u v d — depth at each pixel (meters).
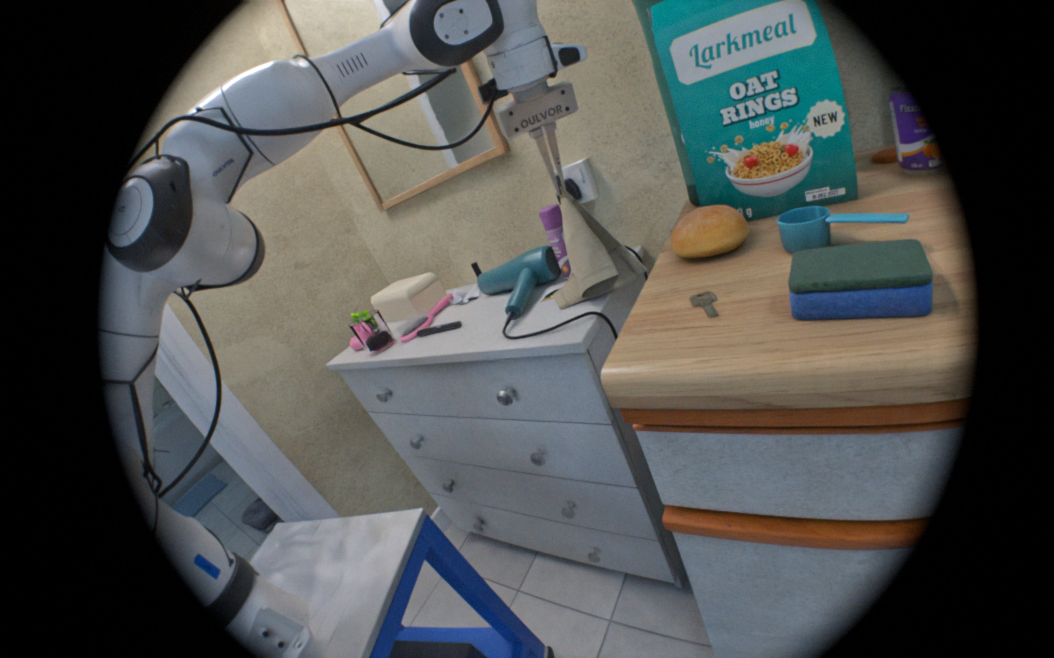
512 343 0.665
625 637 0.869
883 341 0.221
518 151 0.871
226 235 0.381
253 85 0.348
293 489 0.993
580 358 0.608
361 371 0.971
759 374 0.254
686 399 0.292
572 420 0.702
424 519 0.620
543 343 0.618
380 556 0.560
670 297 0.391
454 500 1.174
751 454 0.319
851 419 0.246
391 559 0.547
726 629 0.521
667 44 0.421
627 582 0.995
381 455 1.248
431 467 1.108
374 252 1.294
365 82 0.485
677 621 0.856
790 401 0.252
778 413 0.271
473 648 0.701
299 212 1.105
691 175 0.606
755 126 0.427
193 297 0.855
